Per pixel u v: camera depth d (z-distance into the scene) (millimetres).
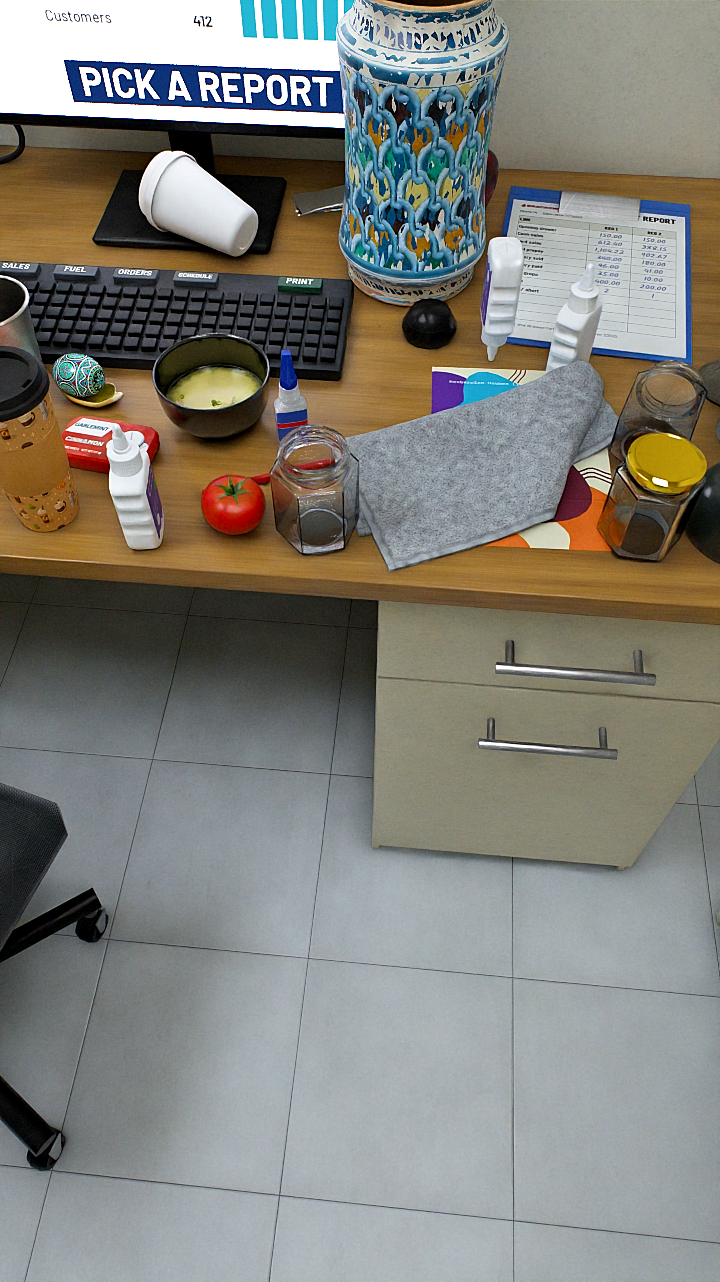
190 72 1012
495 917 1392
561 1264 1144
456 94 853
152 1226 1168
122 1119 1237
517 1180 1196
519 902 1405
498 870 1434
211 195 1034
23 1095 1254
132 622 1706
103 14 973
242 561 835
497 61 857
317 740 1565
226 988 1334
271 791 1511
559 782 1169
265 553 840
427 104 856
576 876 1428
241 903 1405
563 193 1152
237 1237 1161
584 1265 1144
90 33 989
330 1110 1243
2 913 935
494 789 1203
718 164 1192
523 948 1365
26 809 982
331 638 1685
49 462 791
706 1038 1294
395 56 832
